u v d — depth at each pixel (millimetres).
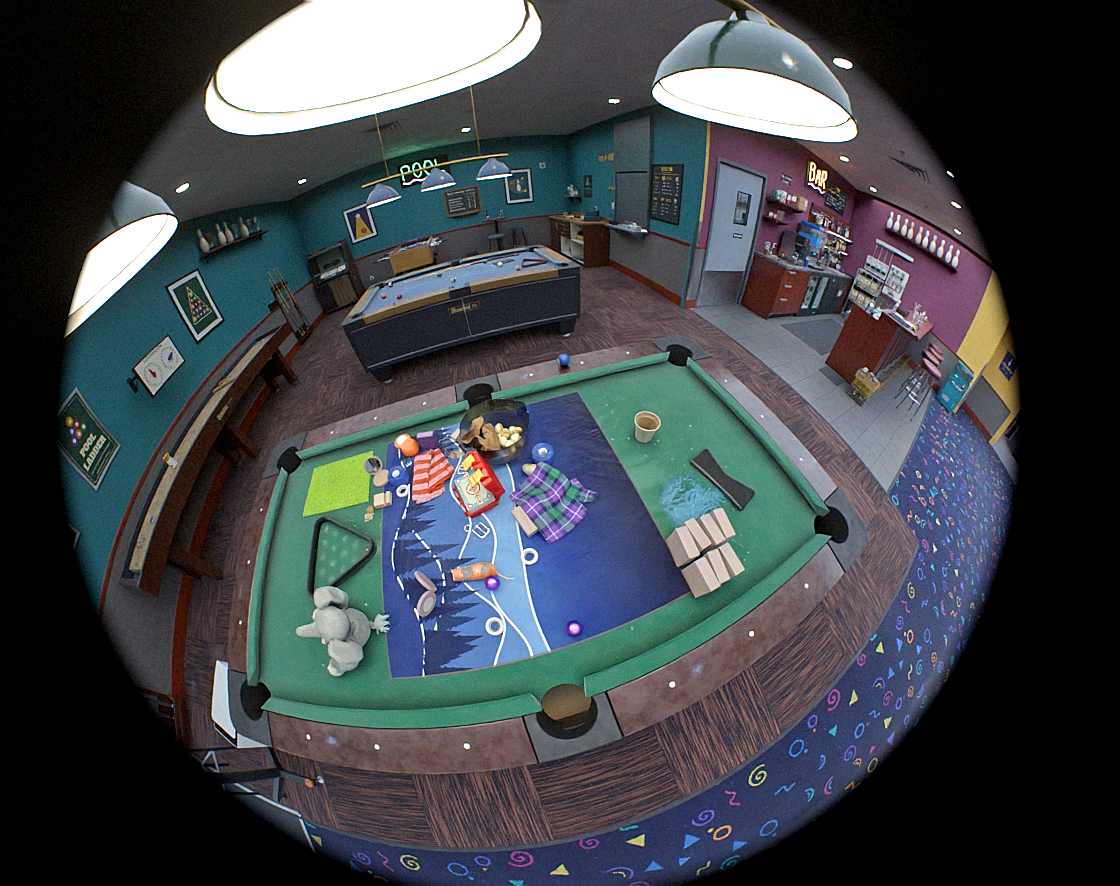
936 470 1081
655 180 2796
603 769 627
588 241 4488
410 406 1150
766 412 952
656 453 929
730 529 619
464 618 612
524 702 433
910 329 1209
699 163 2030
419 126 2342
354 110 193
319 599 462
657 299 3654
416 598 648
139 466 802
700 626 505
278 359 2699
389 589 663
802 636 838
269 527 747
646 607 595
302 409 2597
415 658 530
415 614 616
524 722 400
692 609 569
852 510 587
